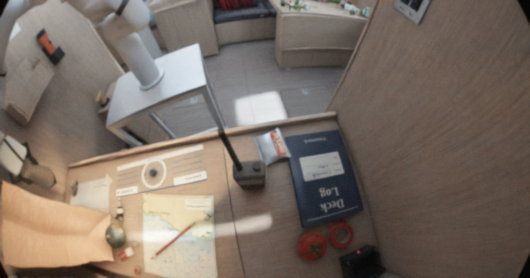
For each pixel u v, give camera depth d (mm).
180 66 557
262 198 371
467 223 86
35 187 175
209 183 386
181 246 306
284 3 1157
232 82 1681
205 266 289
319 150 406
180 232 317
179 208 349
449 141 134
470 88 85
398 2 143
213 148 429
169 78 527
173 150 426
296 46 1448
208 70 1788
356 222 336
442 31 98
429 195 172
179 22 1363
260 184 316
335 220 342
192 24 1437
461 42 76
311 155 400
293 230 336
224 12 1691
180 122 1458
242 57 1889
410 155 216
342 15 1165
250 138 442
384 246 278
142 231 318
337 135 426
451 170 131
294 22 1196
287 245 320
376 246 301
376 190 321
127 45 344
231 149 192
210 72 1770
